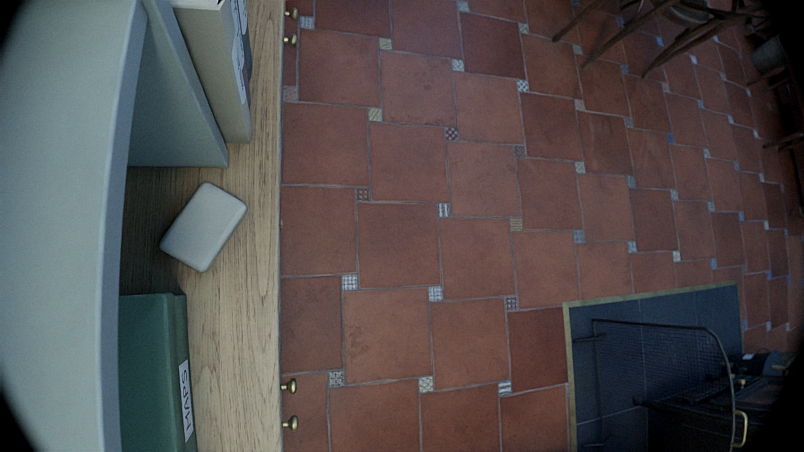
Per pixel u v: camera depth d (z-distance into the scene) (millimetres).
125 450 316
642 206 1724
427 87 1501
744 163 2067
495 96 1587
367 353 1255
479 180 1492
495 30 1655
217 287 459
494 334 1395
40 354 137
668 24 2077
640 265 1658
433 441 1262
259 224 487
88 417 138
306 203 1285
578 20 1574
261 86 519
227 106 390
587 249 1584
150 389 334
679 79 1999
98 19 166
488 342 1382
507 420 1350
